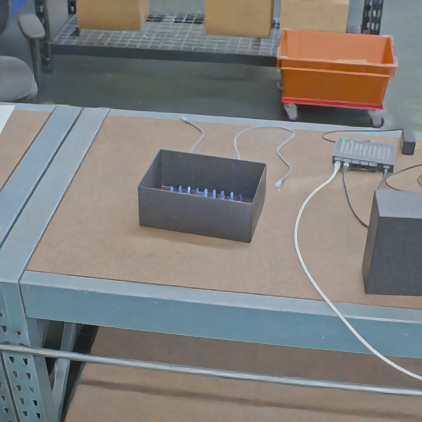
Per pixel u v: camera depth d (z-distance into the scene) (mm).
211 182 1763
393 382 2044
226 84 4267
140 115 2113
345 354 2137
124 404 1987
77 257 1587
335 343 1486
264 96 4141
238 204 1571
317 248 1611
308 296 1484
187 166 1754
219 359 2125
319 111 3996
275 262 1572
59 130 2044
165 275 1539
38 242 1637
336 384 1532
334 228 1670
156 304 1496
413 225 1371
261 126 2047
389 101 4100
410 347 1462
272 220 1696
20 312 1570
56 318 1568
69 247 1615
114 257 1587
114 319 1541
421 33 4946
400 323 1428
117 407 1979
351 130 2034
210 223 1621
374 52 3936
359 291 1495
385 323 1433
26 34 2884
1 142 1990
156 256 1590
